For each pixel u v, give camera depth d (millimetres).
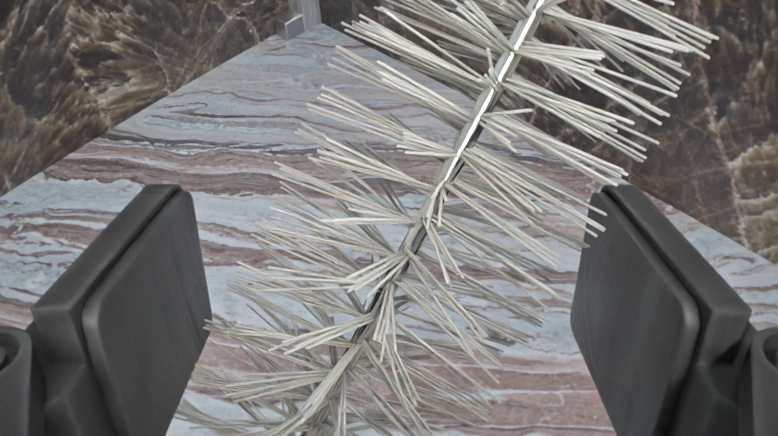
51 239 536
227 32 696
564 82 552
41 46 529
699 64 445
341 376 108
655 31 455
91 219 552
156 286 83
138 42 610
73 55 560
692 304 66
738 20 402
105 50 585
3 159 556
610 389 89
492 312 477
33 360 59
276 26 743
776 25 385
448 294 89
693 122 479
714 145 478
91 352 67
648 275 76
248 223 545
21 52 517
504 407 424
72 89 578
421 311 479
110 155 611
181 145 618
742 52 414
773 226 481
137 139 627
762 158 452
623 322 84
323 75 694
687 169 511
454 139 615
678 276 71
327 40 744
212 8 660
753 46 405
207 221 547
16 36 505
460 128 104
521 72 583
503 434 411
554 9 93
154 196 91
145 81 643
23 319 478
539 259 511
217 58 705
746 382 58
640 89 498
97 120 621
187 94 677
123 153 613
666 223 83
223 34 693
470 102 655
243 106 659
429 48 657
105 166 600
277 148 611
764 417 51
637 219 84
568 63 76
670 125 497
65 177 591
